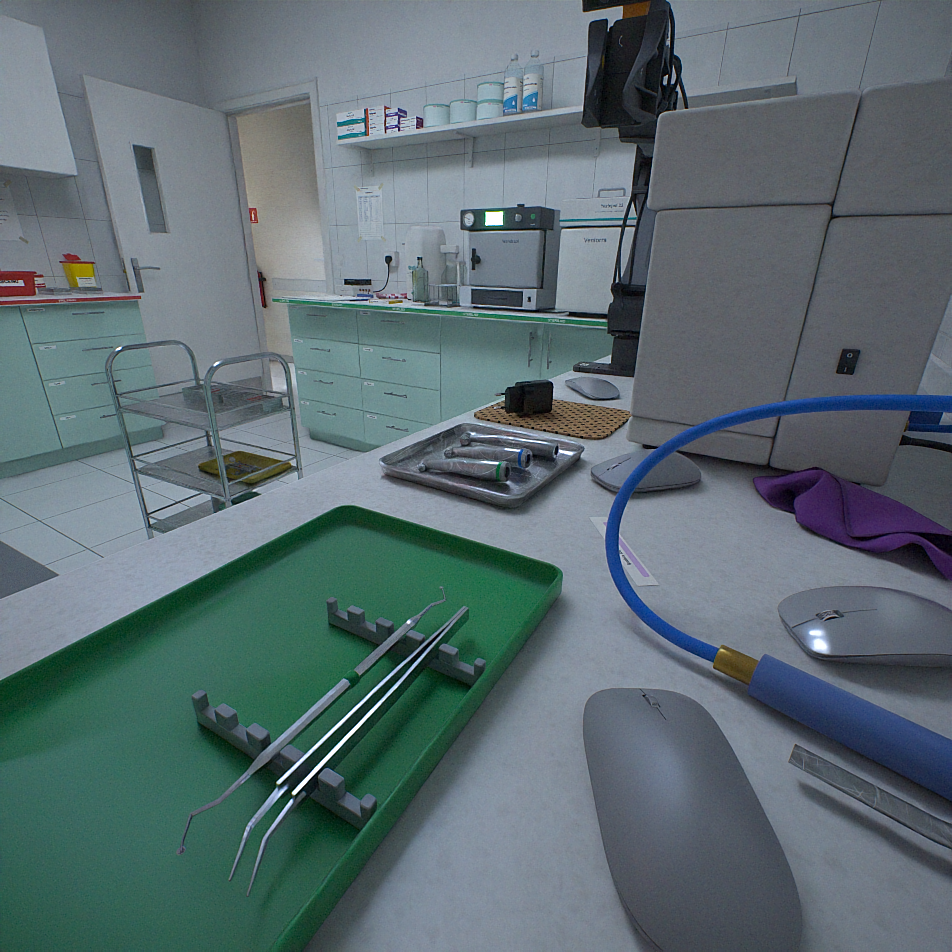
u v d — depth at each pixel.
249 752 0.212
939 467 0.554
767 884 0.156
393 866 0.179
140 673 0.255
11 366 2.636
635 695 0.231
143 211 3.291
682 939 0.149
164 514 2.395
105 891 0.167
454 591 0.323
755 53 2.040
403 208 3.096
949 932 0.164
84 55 3.053
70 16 2.964
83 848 0.179
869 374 0.449
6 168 2.696
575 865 0.180
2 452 2.680
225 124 3.627
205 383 1.511
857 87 1.920
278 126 5.044
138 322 3.091
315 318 2.993
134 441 3.275
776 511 0.447
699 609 0.316
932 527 0.374
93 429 3.011
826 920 0.166
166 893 0.167
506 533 0.402
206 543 0.381
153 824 0.187
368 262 3.359
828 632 0.276
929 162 0.389
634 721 0.207
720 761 0.188
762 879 0.156
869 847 0.187
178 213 3.477
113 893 0.166
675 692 0.240
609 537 0.317
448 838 0.188
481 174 2.778
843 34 1.895
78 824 0.187
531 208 2.130
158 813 0.191
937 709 0.247
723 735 0.212
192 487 1.728
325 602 0.311
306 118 4.841
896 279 0.420
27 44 2.597
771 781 0.211
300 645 0.275
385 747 0.218
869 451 0.466
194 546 0.377
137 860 0.176
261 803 0.195
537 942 0.159
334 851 0.179
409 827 0.191
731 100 2.068
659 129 0.473
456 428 0.616
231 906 0.164
